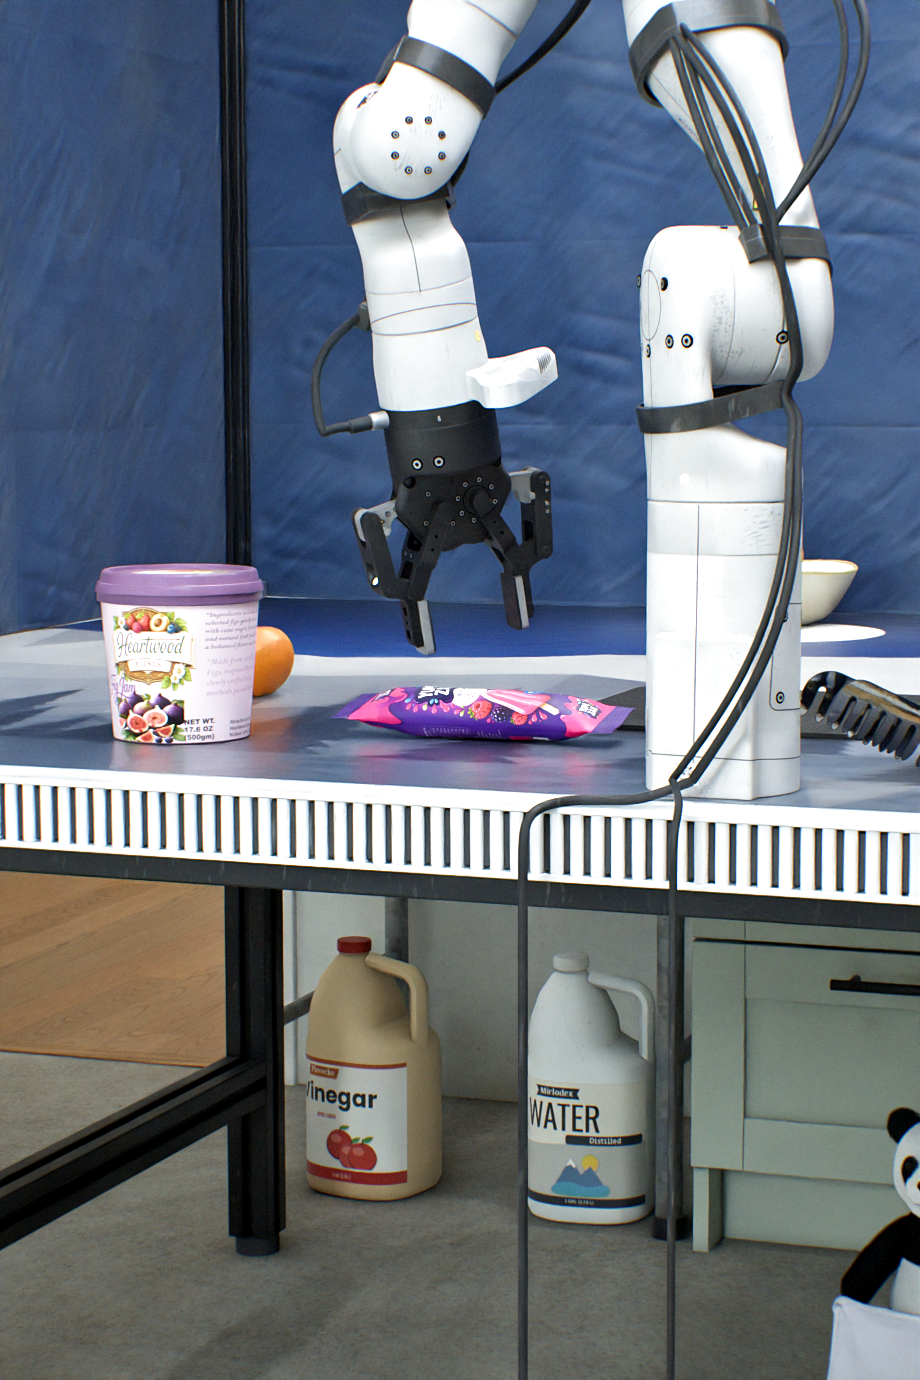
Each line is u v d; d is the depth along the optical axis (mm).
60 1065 4128
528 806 1693
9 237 2757
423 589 1925
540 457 3083
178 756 1889
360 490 3155
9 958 4880
